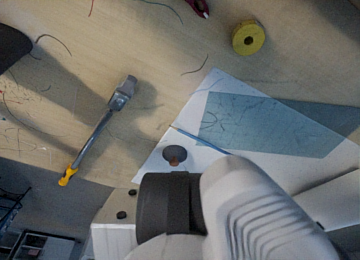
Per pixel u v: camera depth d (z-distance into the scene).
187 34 0.278
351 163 0.469
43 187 2.844
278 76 0.316
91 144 0.447
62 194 2.985
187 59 0.305
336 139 0.414
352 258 4.209
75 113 0.411
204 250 0.085
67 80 0.350
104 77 0.340
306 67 0.301
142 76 0.334
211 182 0.069
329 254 0.069
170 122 0.411
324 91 0.330
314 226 0.071
